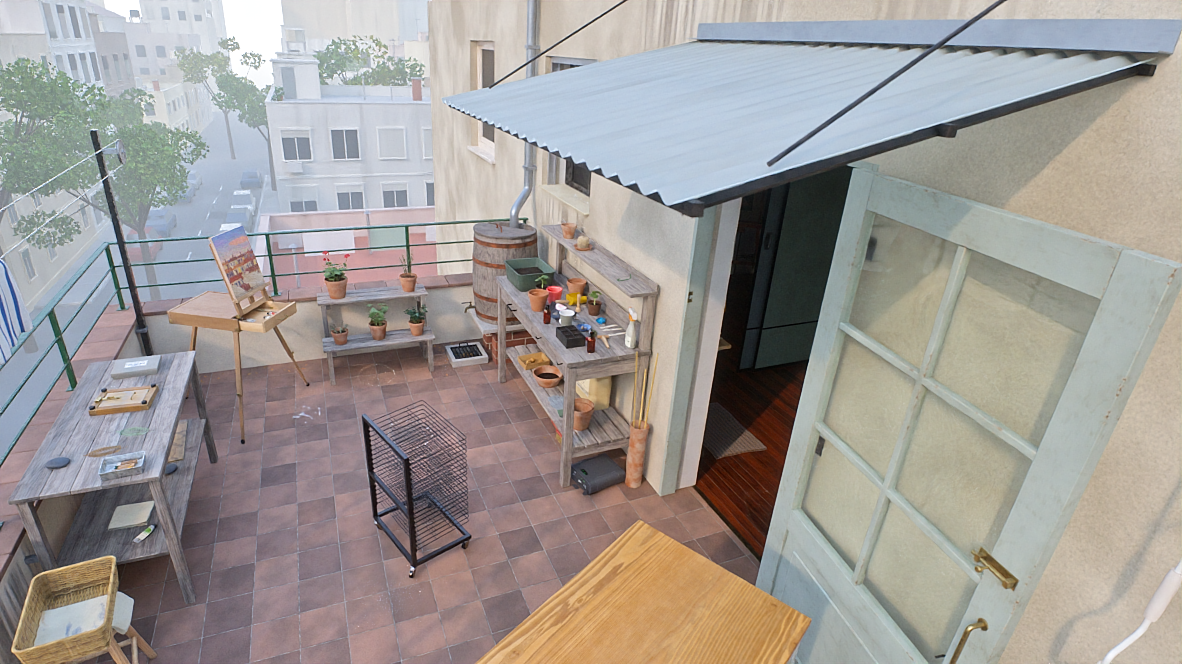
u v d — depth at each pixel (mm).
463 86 6904
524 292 4247
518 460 3929
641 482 3789
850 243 2006
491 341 5311
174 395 3052
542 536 3327
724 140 1263
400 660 2609
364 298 4734
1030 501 1430
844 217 2028
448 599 2914
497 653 1667
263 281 4027
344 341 4618
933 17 1756
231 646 2618
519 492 3647
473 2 6148
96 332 4049
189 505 3390
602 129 1491
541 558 3182
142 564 2992
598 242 4068
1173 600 1373
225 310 3919
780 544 2510
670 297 3305
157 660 2534
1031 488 1427
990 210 1497
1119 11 1343
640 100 1741
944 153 1779
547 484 3728
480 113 2022
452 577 3037
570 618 1784
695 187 1019
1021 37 1541
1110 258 1231
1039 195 1552
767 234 4685
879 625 1956
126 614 2224
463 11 6541
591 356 3414
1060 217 1513
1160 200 1319
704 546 3316
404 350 5237
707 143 1254
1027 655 1710
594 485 3628
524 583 3026
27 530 2394
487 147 6570
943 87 1344
